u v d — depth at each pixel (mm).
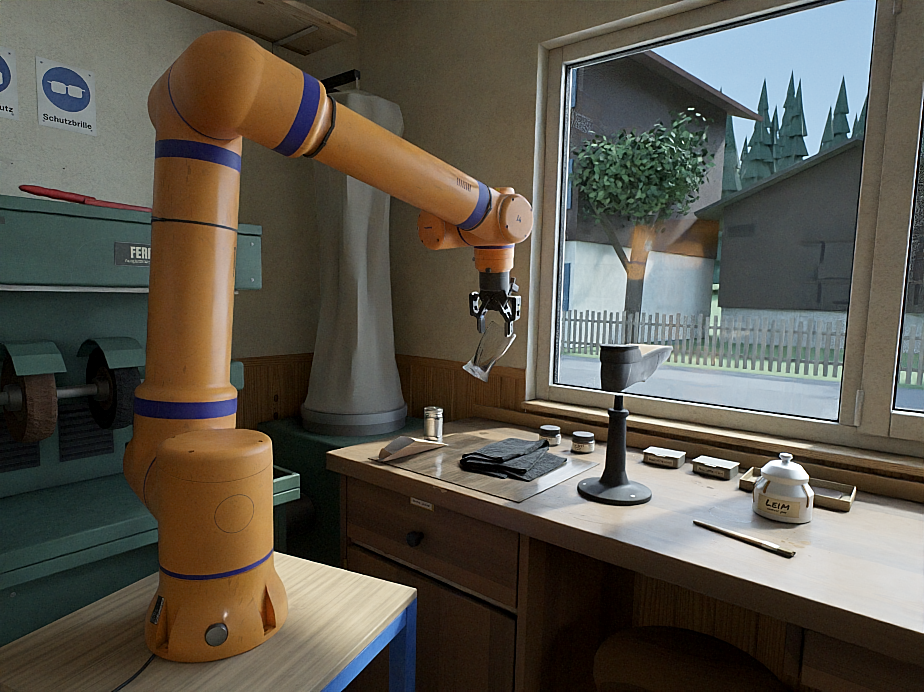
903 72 1212
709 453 1437
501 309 1430
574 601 1301
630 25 1588
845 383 1330
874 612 757
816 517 1087
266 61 819
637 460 1438
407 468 1319
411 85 2042
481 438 1610
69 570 1113
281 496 1404
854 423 1300
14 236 1085
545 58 1750
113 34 1553
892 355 1254
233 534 798
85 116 1517
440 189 1053
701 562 889
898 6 1204
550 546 1191
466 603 1234
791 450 1332
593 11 1600
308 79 868
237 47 790
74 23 1483
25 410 1150
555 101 1751
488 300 1445
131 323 1508
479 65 1853
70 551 1058
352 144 931
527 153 1761
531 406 1774
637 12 1523
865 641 750
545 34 1697
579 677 1356
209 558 787
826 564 893
